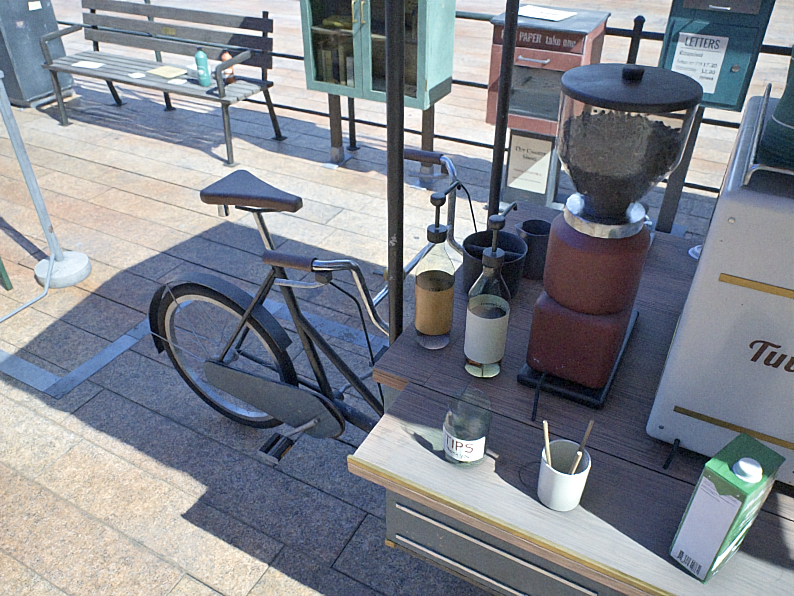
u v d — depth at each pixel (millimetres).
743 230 802
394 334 1322
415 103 3579
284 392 1996
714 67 2840
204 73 4156
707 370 927
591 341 1077
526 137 3459
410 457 1049
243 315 1963
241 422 2335
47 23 5103
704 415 967
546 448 944
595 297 1041
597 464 1034
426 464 1037
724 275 842
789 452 931
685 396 967
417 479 1012
